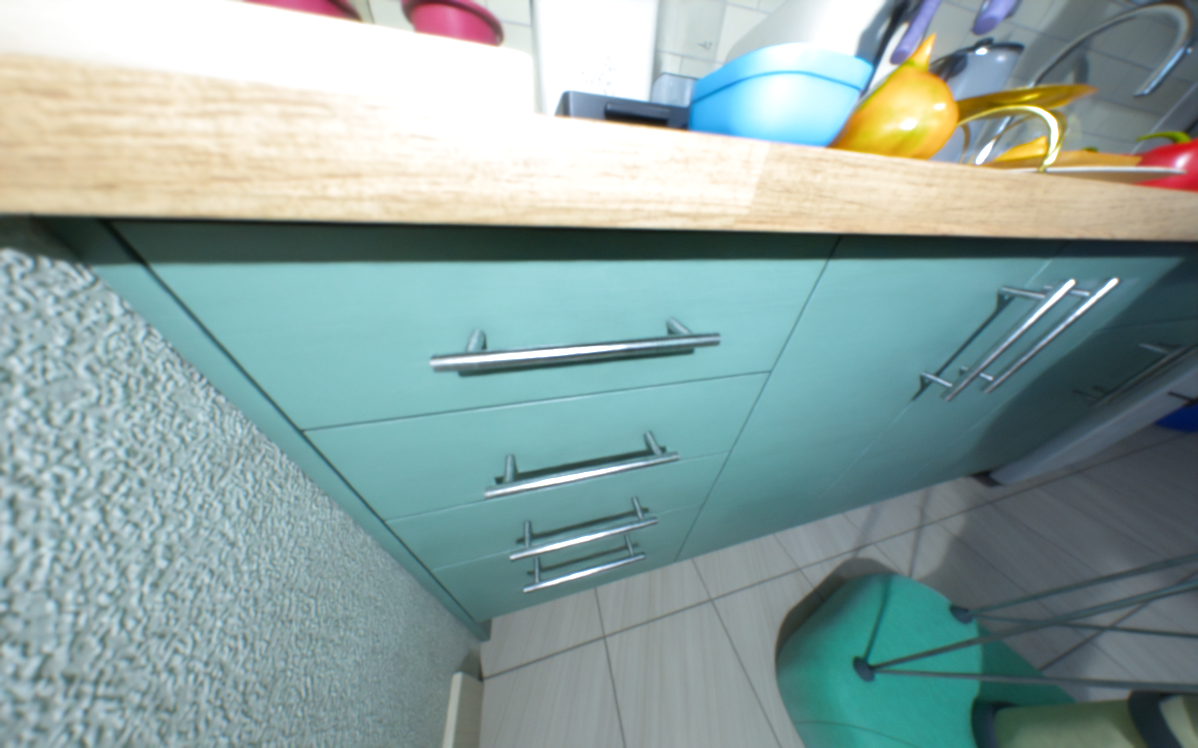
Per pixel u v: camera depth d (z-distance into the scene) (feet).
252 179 0.314
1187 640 2.160
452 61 0.352
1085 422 2.669
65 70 0.247
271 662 0.600
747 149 0.425
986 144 0.950
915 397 1.411
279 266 0.462
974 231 0.652
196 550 0.497
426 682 1.207
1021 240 0.904
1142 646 2.118
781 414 1.169
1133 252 1.124
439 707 1.294
